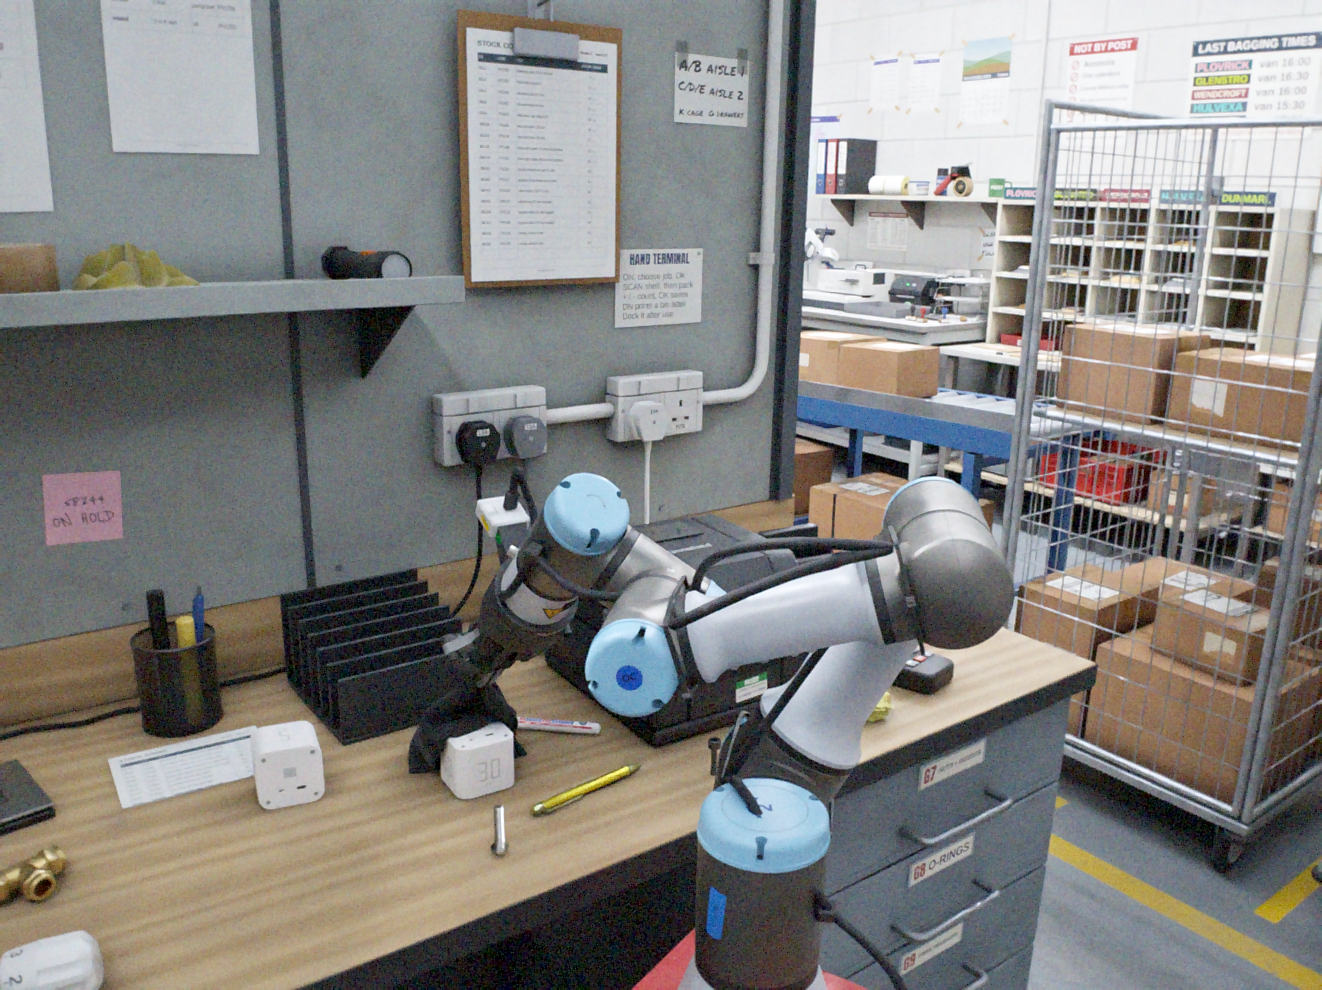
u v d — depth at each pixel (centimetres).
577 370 144.9
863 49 602.6
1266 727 219.5
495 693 103.5
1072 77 501.7
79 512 111.9
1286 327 428.9
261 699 120.4
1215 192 288.9
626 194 143.1
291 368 122.0
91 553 113.6
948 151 566.7
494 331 136.2
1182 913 225.6
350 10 116.5
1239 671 223.7
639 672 69.7
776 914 70.2
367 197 122.6
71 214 105.1
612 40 134.1
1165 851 248.2
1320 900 229.4
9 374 105.1
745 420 164.9
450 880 89.1
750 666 115.6
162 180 109.4
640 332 149.6
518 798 101.7
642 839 95.5
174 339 113.7
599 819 98.5
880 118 600.5
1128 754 251.9
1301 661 252.0
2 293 90.9
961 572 65.8
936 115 569.3
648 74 140.8
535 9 127.0
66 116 102.8
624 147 141.2
